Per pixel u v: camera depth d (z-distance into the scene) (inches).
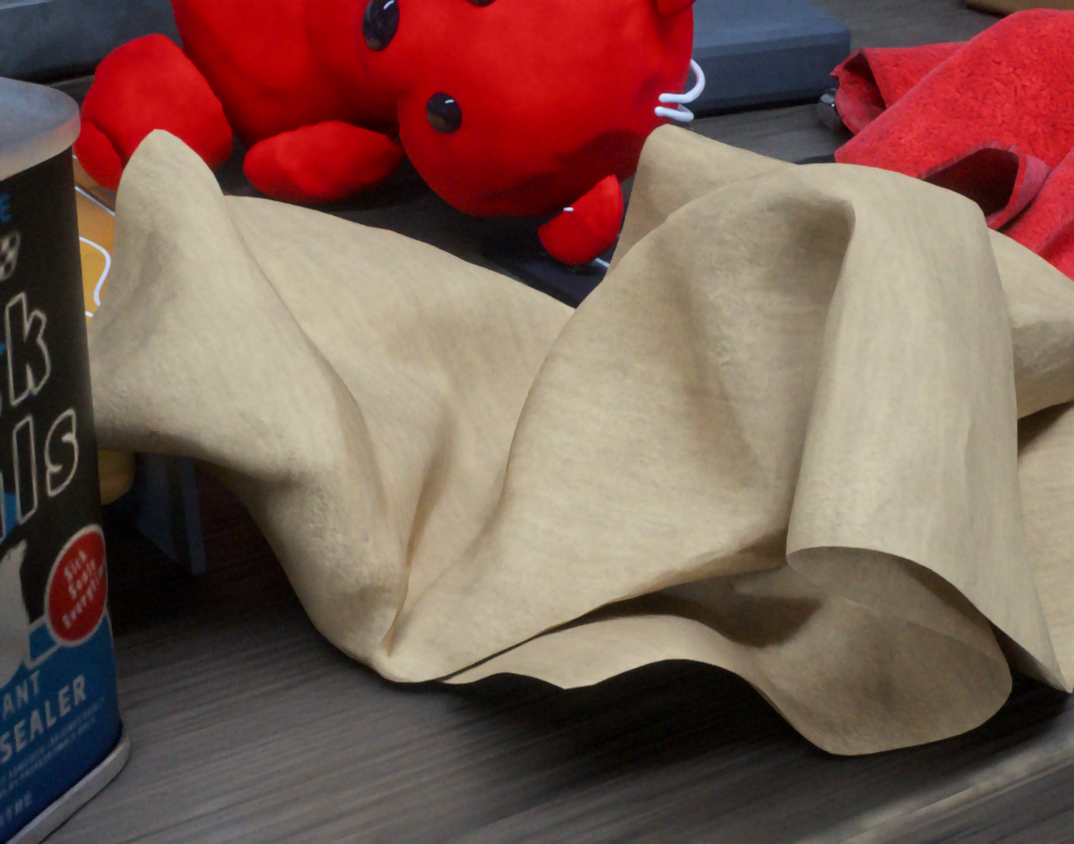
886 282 12.59
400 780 13.59
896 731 14.05
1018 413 15.86
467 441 16.07
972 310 13.14
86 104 22.08
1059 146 22.36
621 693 14.50
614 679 14.65
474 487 15.88
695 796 13.48
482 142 19.68
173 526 15.79
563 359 14.83
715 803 13.42
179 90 21.84
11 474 12.03
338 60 21.44
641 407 14.33
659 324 14.18
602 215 20.22
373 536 14.15
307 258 16.08
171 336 13.76
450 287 16.14
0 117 12.20
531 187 20.16
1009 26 22.54
